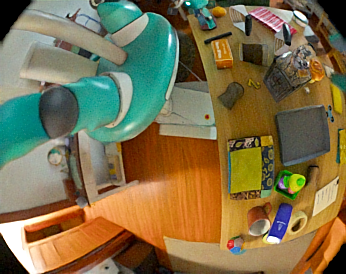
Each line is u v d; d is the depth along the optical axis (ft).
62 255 2.026
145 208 4.858
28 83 1.332
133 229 5.310
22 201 1.230
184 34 3.939
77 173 2.738
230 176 1.177
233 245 1.054
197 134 3.382
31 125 0.317
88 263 2.404
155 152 4.548
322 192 0.666
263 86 1.104
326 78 0.579
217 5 1.893
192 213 3.993
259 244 1.054
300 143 0.915
